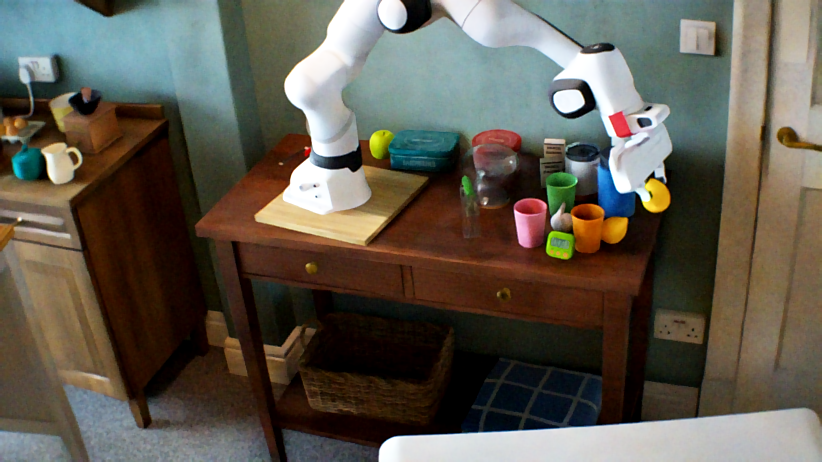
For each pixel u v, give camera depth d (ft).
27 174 8.718
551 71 8.160
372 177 8.314
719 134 7.916
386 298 7.818
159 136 9.761
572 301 7.216
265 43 8.977
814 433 5.364
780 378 8.958
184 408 10.395
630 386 9.200
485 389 8.872
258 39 8.980
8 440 10.036
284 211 7.940
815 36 7.184
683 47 7.604
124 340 9.561
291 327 10.637
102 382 9.782
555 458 5.435
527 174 8.268
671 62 7.741
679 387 9.397
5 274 8.162
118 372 9.582
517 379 8.931
